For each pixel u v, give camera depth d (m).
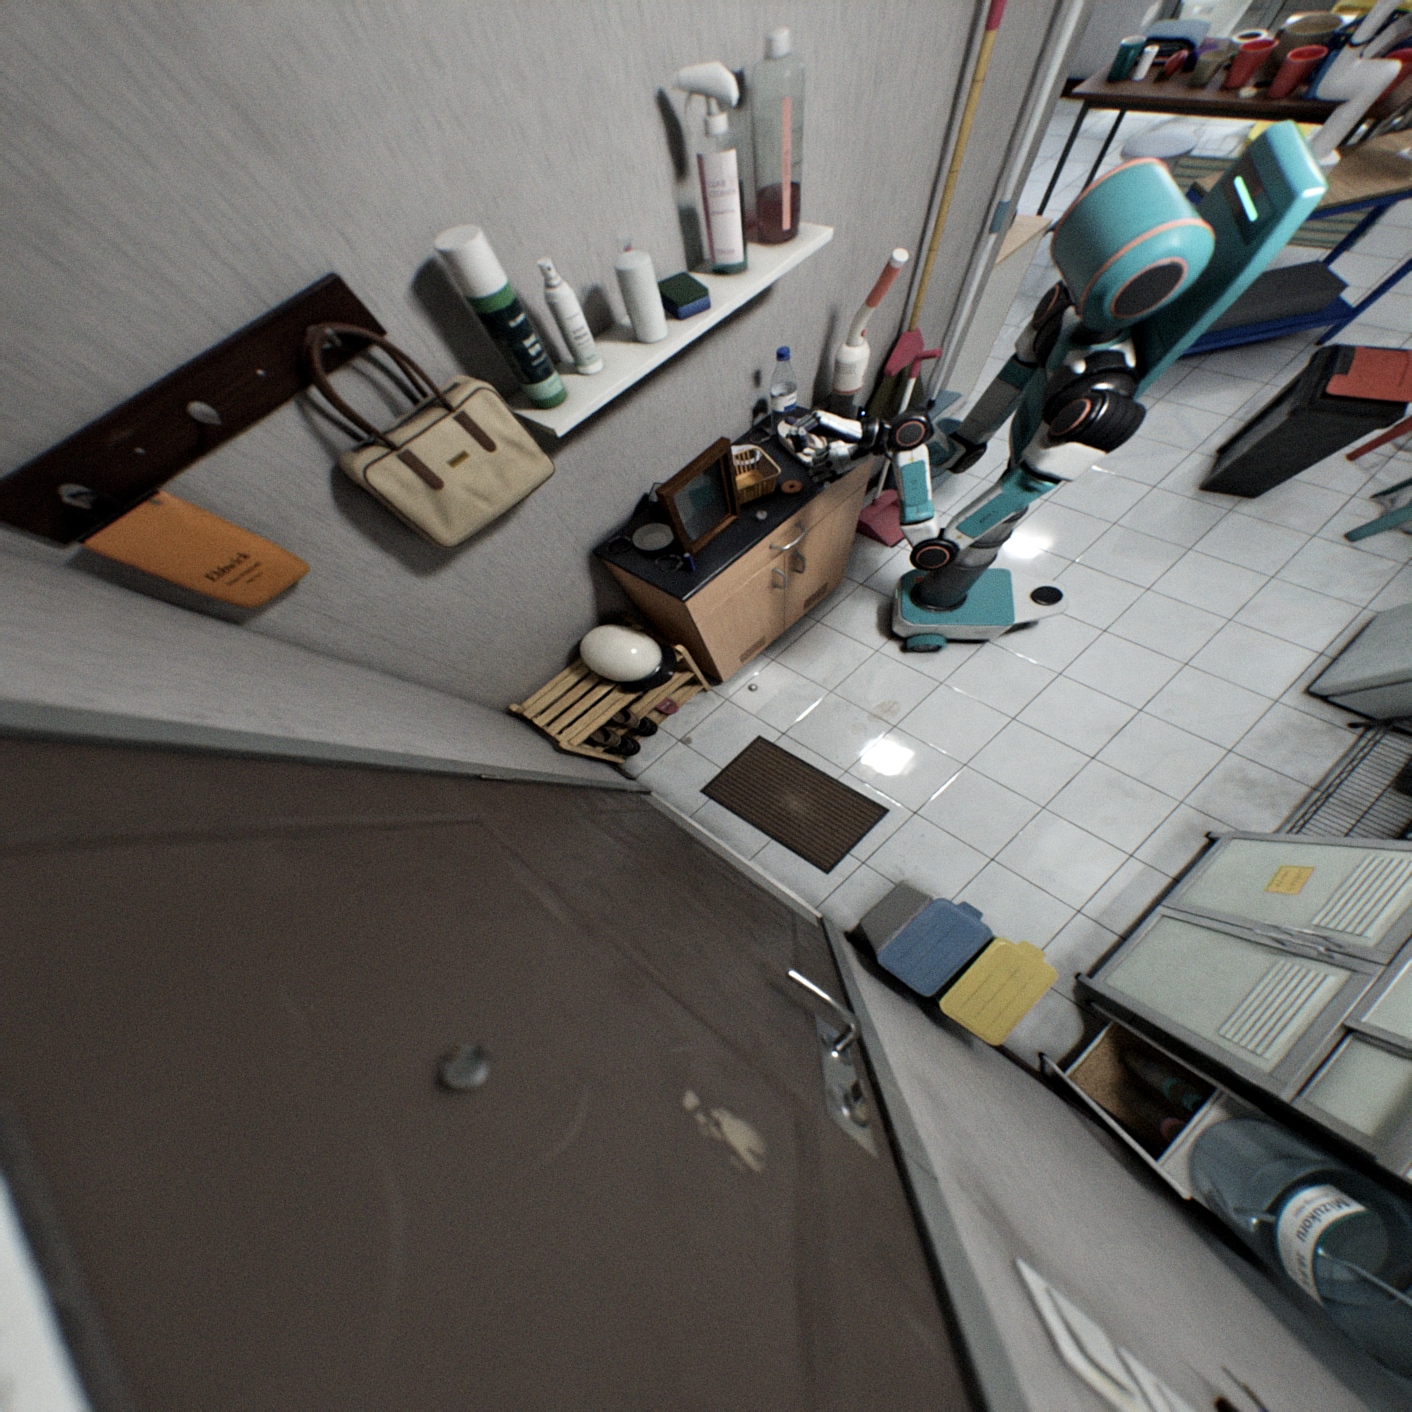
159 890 0.283
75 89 0.386
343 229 0.538
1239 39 1.791
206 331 0.526
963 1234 0.450
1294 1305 0.859
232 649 0.670
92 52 0.380
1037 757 1.667
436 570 0.953
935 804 1.664
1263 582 1.761
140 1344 0.146
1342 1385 0.663
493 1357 0.189
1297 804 1.495
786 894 1.601
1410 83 1.570
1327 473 1.875
